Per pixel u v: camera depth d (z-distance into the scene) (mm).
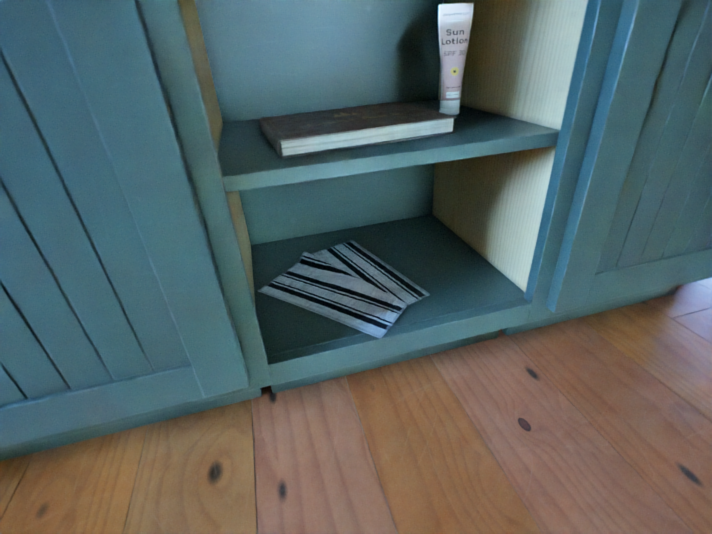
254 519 478
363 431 577
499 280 658
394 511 476
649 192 527
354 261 743
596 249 546
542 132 482
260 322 598
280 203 807
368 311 601
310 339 556
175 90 333
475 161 695
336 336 559
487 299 613
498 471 511
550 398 606
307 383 658
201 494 509
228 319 441
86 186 340
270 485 513
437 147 450
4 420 429
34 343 400
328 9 659
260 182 413
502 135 482
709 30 428
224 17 626
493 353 698
